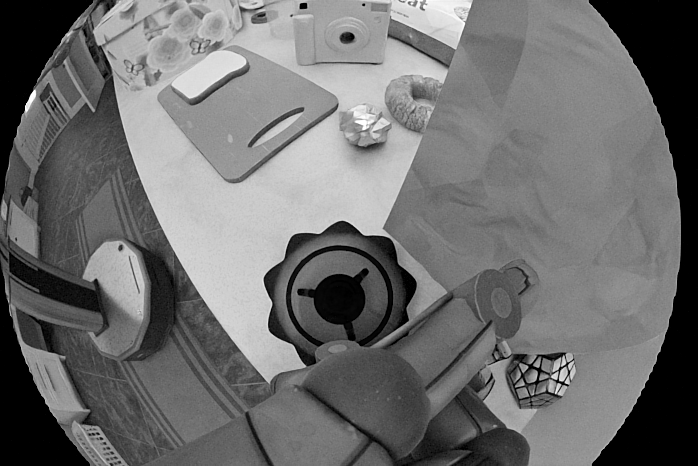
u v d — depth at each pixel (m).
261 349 0.214
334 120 0.300
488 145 0.100
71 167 1.387
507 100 0.076
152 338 0.858
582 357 0.205
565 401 0.175
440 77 0.343
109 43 0.205
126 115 0.319
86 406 0.744
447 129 0.112
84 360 0.885
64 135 1.582
